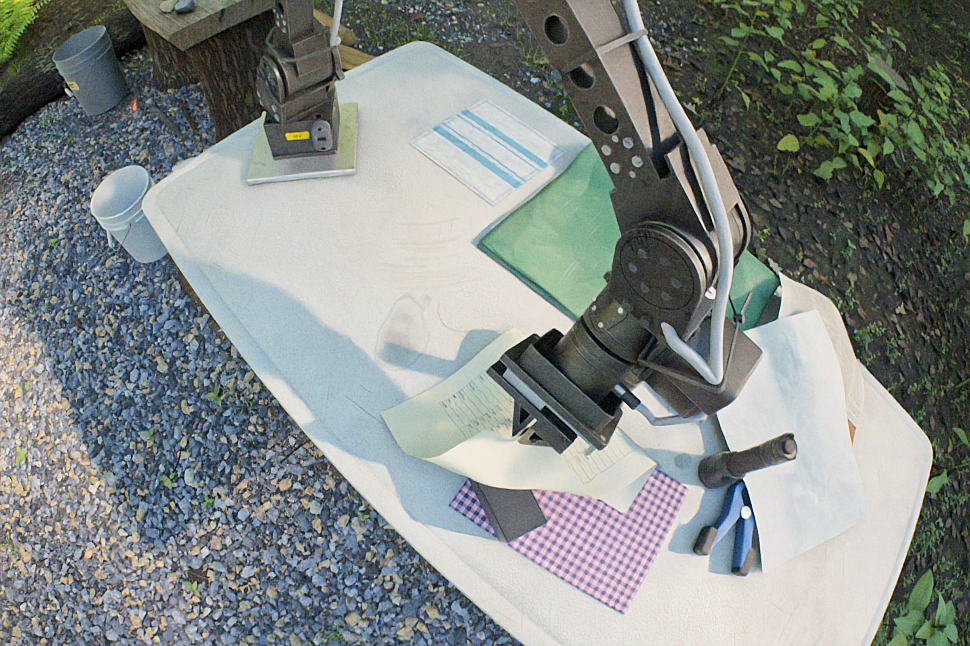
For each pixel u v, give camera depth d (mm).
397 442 433
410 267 563
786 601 411
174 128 1597
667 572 424
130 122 1645
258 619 916
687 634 392
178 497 1024
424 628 961
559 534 434
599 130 231
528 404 347
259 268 538
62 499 935
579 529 438
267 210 580
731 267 222
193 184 590
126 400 1108
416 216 600
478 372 490
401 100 712
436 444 427
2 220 1326
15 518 866
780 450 359
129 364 1165
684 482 473
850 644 380
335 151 619
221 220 565
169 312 1264
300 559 1008
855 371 528
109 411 1091
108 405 1094
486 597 400
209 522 1011
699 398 282
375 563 1030
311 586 974
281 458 1112
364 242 572
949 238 1871
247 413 1163
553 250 593
